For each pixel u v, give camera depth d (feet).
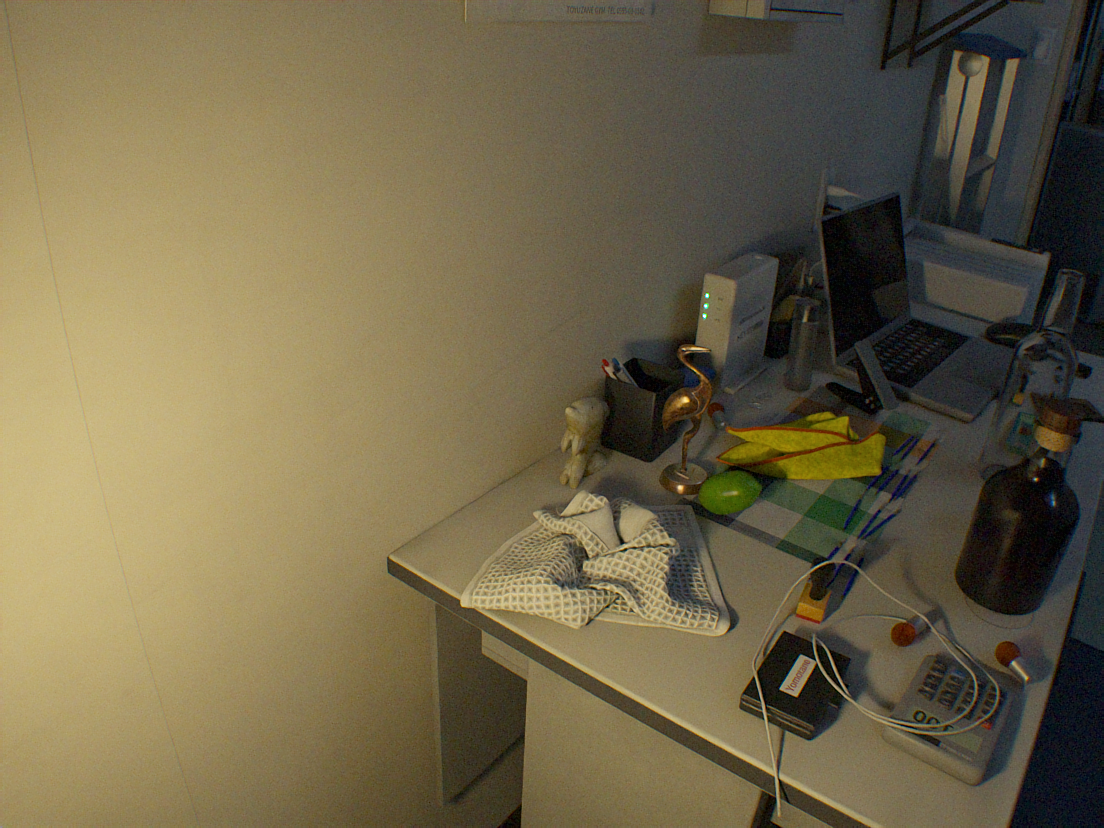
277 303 2.087
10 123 1.432
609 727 2.396
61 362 1.669
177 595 2.112
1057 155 12.220
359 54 2.027
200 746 2.338
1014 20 8.480
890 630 2.526
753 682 2.237
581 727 2.477
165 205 1.750
